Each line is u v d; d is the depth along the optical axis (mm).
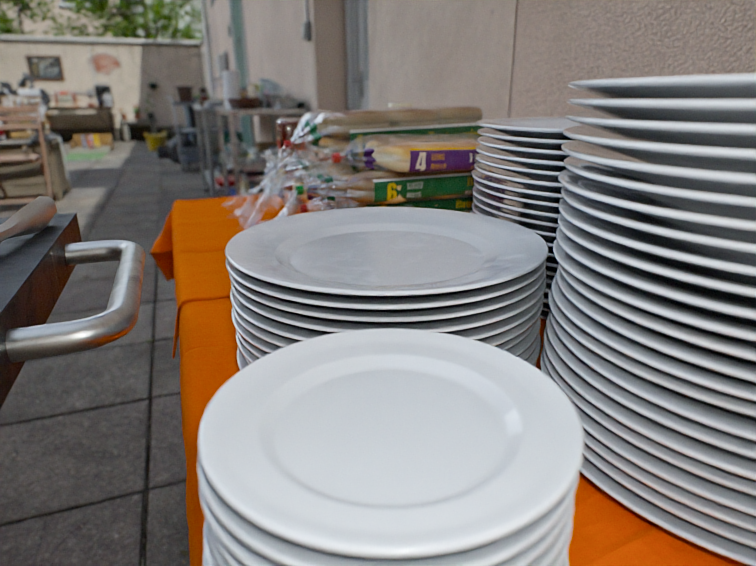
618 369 311
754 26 831
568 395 337
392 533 176
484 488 199
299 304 385
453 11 1654
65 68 11071
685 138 253
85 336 366
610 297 313
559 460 210
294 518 182
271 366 284
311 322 373
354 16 3154
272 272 394
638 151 268
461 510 187
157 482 1376
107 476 1401
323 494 201
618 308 290
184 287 700
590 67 1159
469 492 199
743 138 228
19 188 4990
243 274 413
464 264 448
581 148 356
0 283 401
